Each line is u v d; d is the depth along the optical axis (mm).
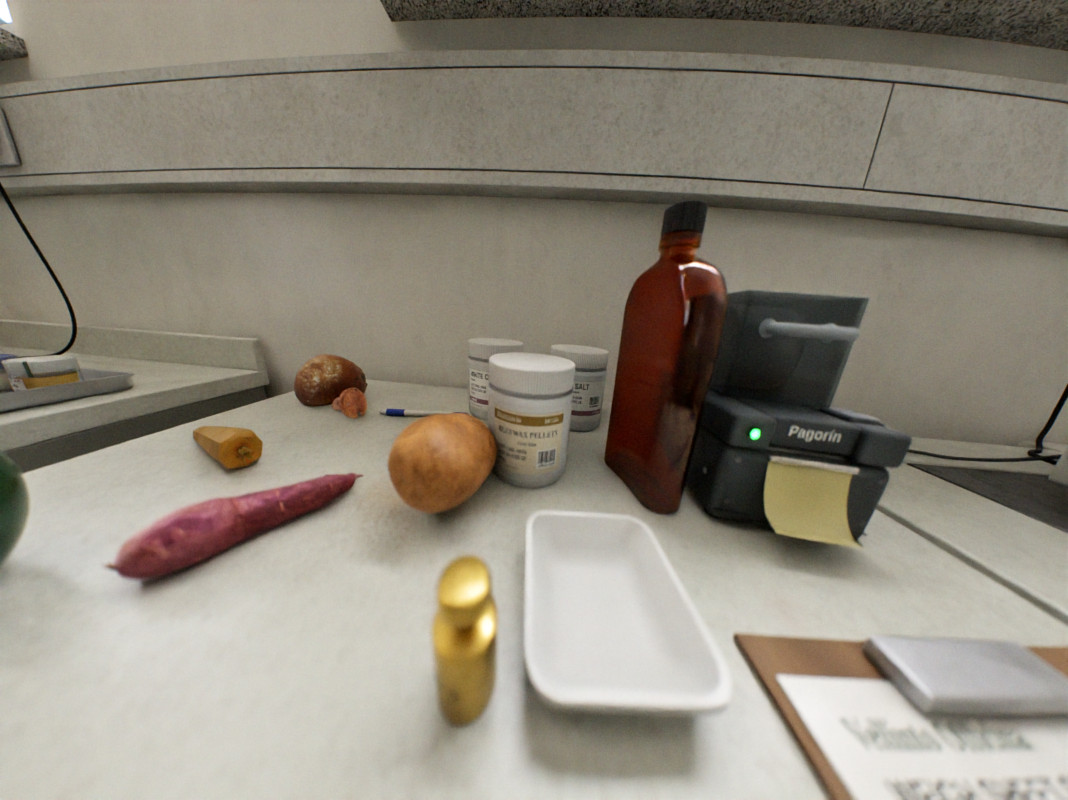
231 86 391
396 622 124
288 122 398
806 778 85
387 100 378
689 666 105
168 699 92
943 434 466
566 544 166
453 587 88
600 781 84
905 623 134
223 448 211
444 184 404
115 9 412
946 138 323
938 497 250
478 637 90
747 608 140
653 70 339
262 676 102
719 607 140
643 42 365
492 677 98
